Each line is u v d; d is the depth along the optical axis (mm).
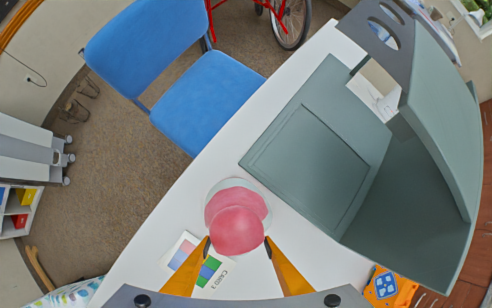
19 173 401
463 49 608
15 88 457
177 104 587
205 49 808
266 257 271
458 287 322
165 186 962
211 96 604
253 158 287
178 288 69
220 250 127
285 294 77
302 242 279
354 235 246
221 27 1222
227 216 137
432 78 89
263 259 270
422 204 153
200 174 291
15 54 337
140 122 1024
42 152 586
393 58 88
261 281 260
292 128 306
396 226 176
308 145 302
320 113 316
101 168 942
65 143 898
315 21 1331
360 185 295
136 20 292
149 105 1051
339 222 277
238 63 641
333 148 305
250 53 1180
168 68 1114
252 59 1170
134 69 386
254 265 266
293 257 273
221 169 295
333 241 282
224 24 1231
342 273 269
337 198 287
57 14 475
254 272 264
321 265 272
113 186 929
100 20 832
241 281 258
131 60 359
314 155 299
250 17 1269
